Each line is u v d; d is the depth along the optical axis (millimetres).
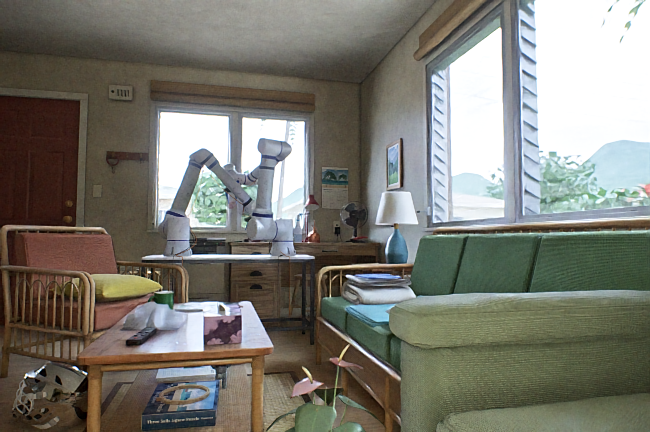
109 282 2333
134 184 4007
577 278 1512
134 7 3105
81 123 3909
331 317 2372
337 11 3157
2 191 3747
